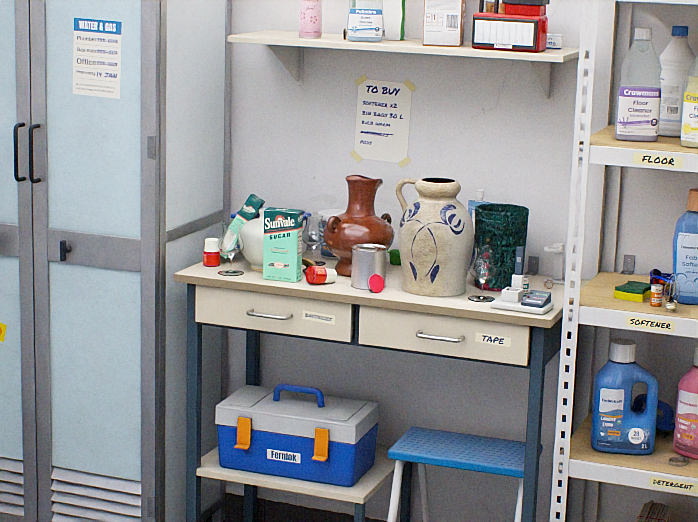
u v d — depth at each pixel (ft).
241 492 14.222
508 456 12.166
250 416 12.614
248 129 13.493
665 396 12.577
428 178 12.002
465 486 13.399
